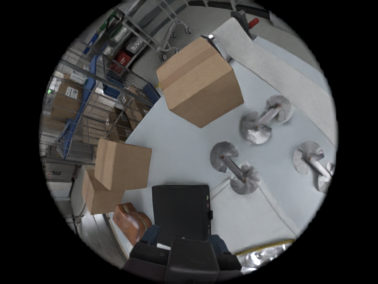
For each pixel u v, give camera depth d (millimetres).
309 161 143
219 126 249
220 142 242
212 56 162
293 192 158
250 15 1178
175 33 1737
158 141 318
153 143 325
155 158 313
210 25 1480
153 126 337
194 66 174
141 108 1181
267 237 157
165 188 236
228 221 200
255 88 225
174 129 301
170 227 213
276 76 204
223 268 68
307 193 144
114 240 363
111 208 328
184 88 174
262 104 213
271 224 161
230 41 235
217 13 1476
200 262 57
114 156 232
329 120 141
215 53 160
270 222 163
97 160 274
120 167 243
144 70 1979
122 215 273
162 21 2042
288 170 171
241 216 192
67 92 582
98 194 277
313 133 157
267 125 203
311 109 162
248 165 207
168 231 213
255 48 234
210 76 157
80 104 636
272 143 194
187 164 267
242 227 185
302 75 176
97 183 296
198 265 54
